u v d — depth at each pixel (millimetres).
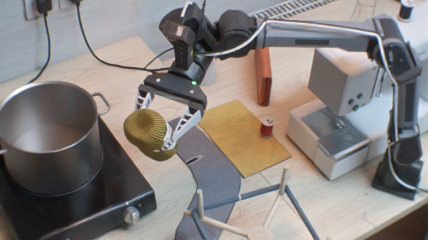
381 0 2027
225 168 1523
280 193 1324
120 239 1381
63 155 1305
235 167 1529
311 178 1517
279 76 1757
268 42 1207
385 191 1497
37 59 1732
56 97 1451
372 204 1469
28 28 1654
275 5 2048
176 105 1666
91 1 1709
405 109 1329
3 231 1380
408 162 1414
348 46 1215
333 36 1201
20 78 1714
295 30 1201
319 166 1521
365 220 1438
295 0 2075
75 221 1328
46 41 1711
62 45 1748
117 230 1397
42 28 1678
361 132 1509
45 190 1362
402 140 1360
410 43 1412
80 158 1341
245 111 1658
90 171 1394
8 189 1376
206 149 1560
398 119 1358
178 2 1874
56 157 1301
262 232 1255
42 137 1476
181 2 1880
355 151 1478
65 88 1429
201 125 1619
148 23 1864
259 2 2052
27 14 1616
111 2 1747
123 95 1684
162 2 1842
